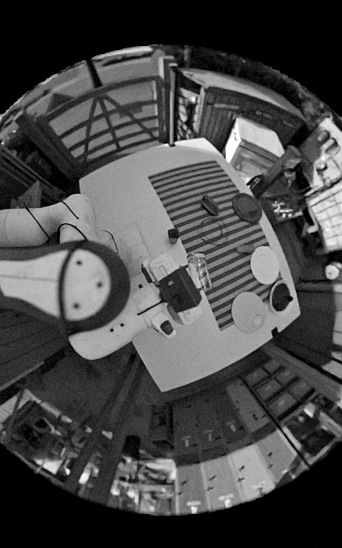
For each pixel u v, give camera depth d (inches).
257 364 55.58
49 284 2.62
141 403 54.72
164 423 42.87
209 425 32.57
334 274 47.64
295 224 59.21
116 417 53.90
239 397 40.55
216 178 25.96
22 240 6.73
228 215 25.48
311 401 18.76
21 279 2.33
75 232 9.60
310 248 52.16
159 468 41.24
